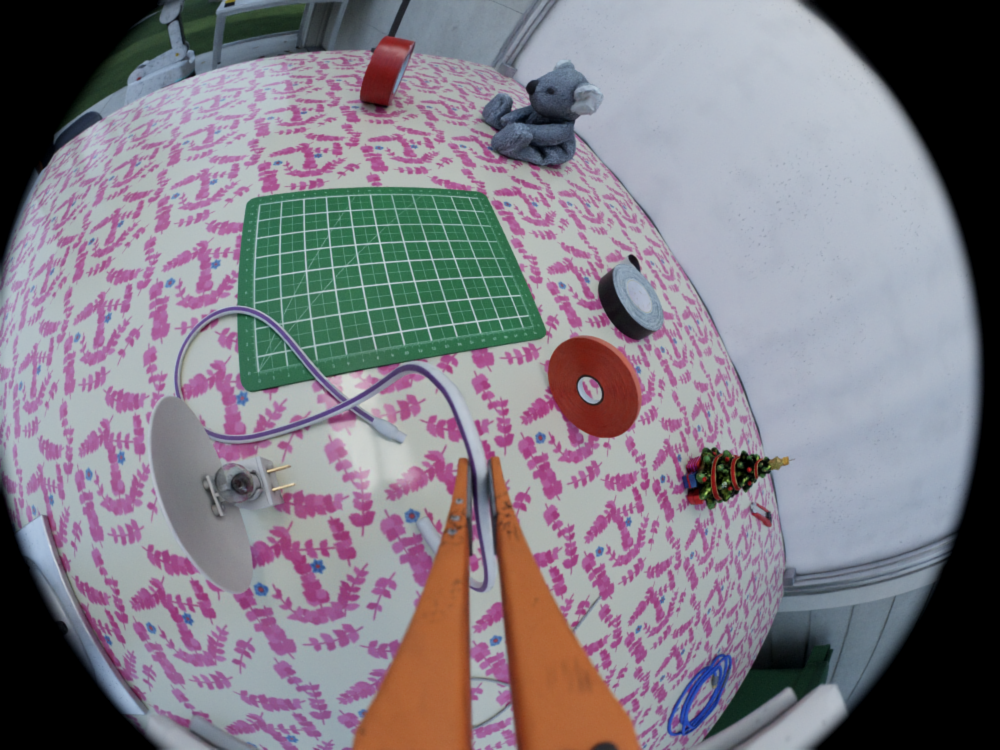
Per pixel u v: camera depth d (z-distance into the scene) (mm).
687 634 303
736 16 173
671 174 534
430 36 907
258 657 134
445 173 382
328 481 216
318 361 239
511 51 605
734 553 399
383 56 284
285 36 1583
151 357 170
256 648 137
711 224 510
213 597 139
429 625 53
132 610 85
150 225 186
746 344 540
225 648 123
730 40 232
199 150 231
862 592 259
